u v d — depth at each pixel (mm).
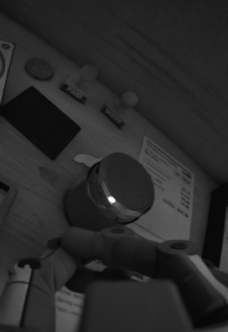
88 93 464
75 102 467
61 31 493
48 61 486
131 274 125
